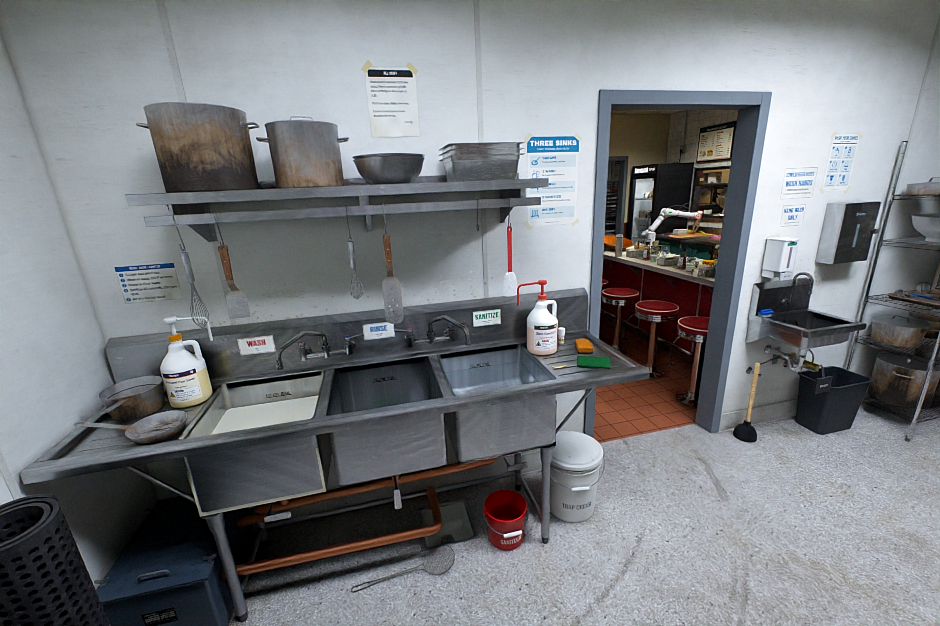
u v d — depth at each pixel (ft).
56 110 4.900
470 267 6.731
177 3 4.900
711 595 5.596
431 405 5.090
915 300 8.396
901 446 8.453
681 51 6.595
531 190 6.620
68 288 5.156
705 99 6.885
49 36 4.703
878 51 7.511
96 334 5.561
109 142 5.109
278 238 5.894
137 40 4.904
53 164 5.034
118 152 5.160
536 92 6.215
